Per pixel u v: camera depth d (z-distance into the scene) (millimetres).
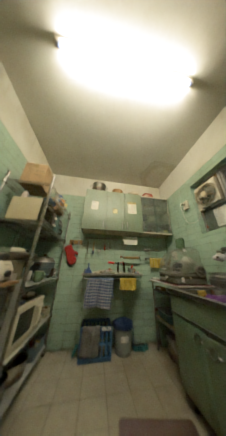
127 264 1914
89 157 1924
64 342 1437
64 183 2262
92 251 1843
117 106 1304
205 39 912
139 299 1760
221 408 606
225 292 1044
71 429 731
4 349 701
